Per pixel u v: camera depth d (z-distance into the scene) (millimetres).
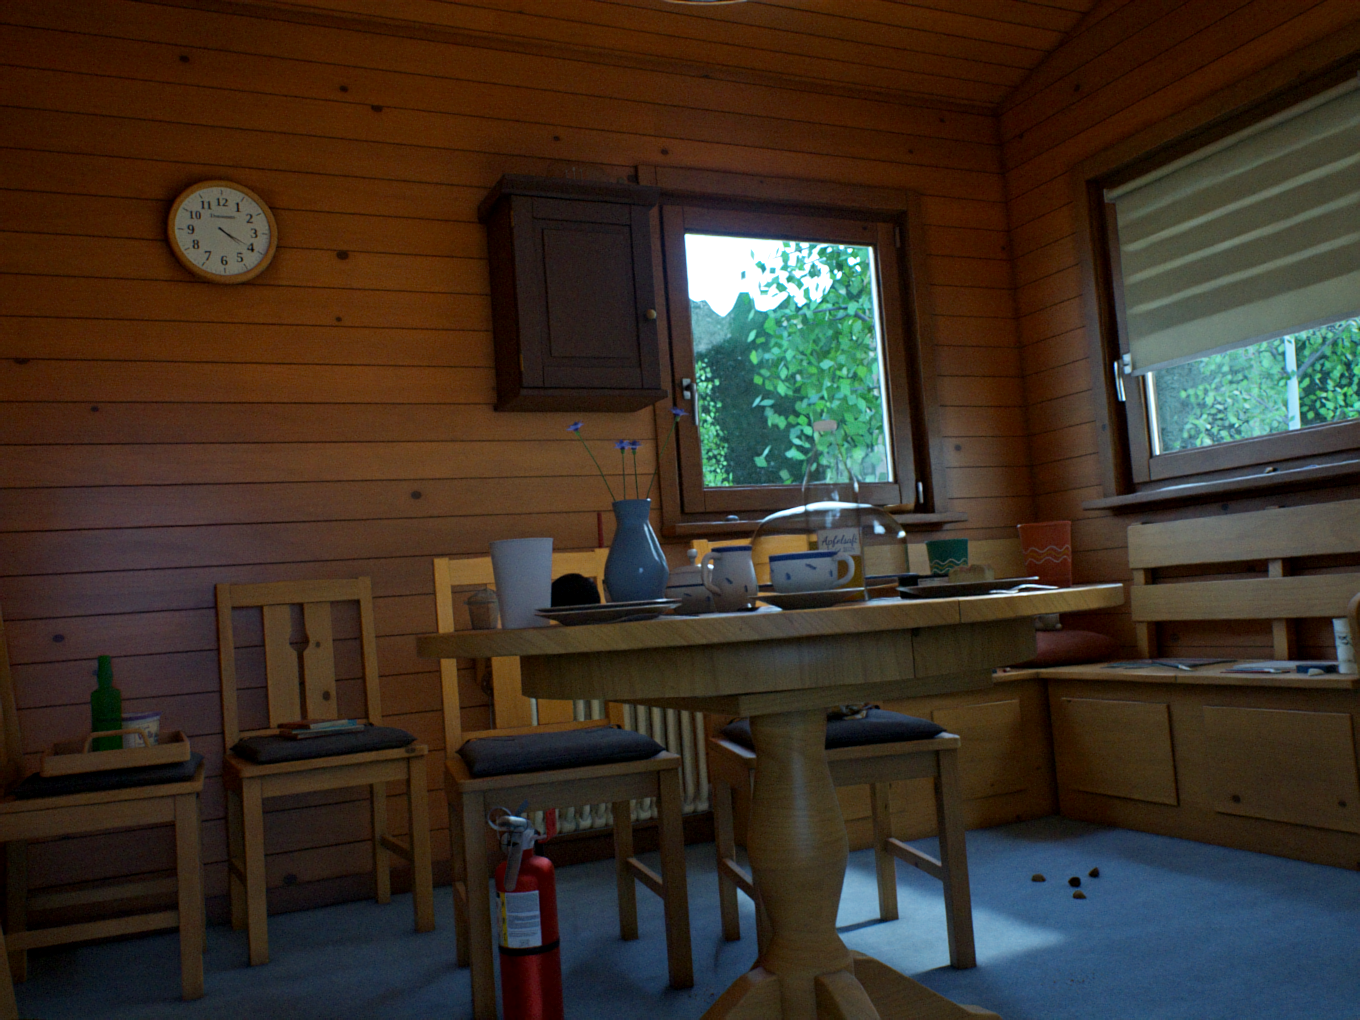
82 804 2401
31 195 3061
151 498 3108
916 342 4201
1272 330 3444
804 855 1690
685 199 3920
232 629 3076
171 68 3237
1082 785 3547
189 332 3188
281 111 3350
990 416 4303
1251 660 3457
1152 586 3776
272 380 3266
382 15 3471
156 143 3202
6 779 2552
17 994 2567
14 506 2975
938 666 1508
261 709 3169
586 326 3408
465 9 3507
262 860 2680
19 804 2364
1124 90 3897
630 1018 2136
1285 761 2919
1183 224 3722
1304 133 3336
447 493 3439
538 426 3576
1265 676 2945
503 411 3513
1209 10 3587
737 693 1506
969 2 3879
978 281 4343
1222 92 3537
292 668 3132
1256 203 3481
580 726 2652
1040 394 4301
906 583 1729
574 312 3396
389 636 3330
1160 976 2152
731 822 2588
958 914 2280
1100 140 3999
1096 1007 2021
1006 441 4322
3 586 2947
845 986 1658
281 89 3356
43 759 2386
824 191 4078
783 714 1723
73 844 2955
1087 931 2455
